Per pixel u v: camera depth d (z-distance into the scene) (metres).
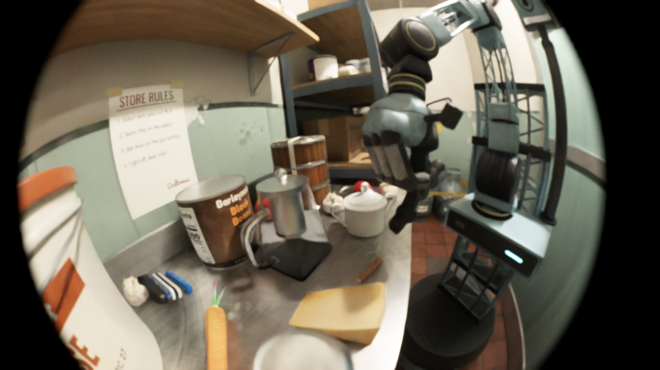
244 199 0.326
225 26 0.327
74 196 0.072
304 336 0.089
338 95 1.023
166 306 0.195
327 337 0.085
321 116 1.128
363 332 0.141
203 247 0.285
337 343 0.082
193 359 0.119
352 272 0.274
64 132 0.090
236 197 0.304
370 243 0.340
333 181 1.349
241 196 0.317
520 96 0.523
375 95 0.581
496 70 0.725
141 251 0.260
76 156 0.132
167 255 0.320
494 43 0.203
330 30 0.744
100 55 0.119
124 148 0.246
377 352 0.135
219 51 0.436
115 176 0.231
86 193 0.161
